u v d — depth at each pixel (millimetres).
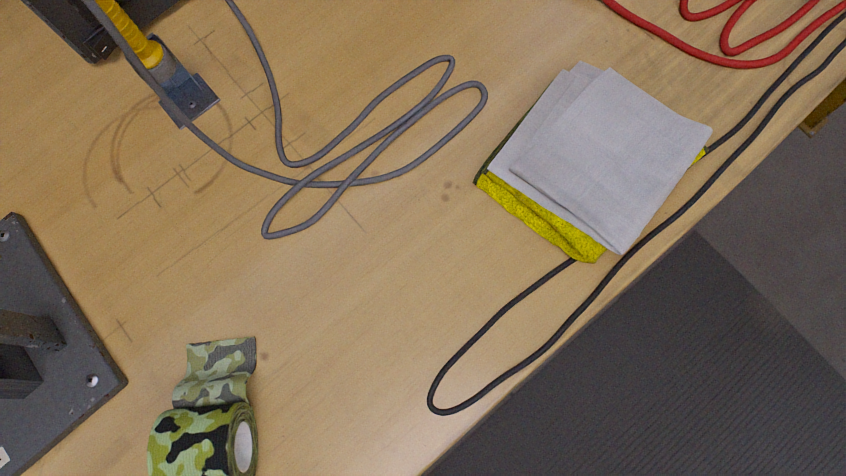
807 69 433
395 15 471
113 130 461
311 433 387
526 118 419
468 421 382
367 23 471
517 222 417
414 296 407
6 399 394
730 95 432
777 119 424
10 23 499
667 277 1235
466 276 409
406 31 466
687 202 409
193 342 410
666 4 457
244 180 441
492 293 404
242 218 433
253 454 377
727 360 1181
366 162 431
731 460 1129
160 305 419
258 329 409
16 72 484
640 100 420
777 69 435
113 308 421
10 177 457
